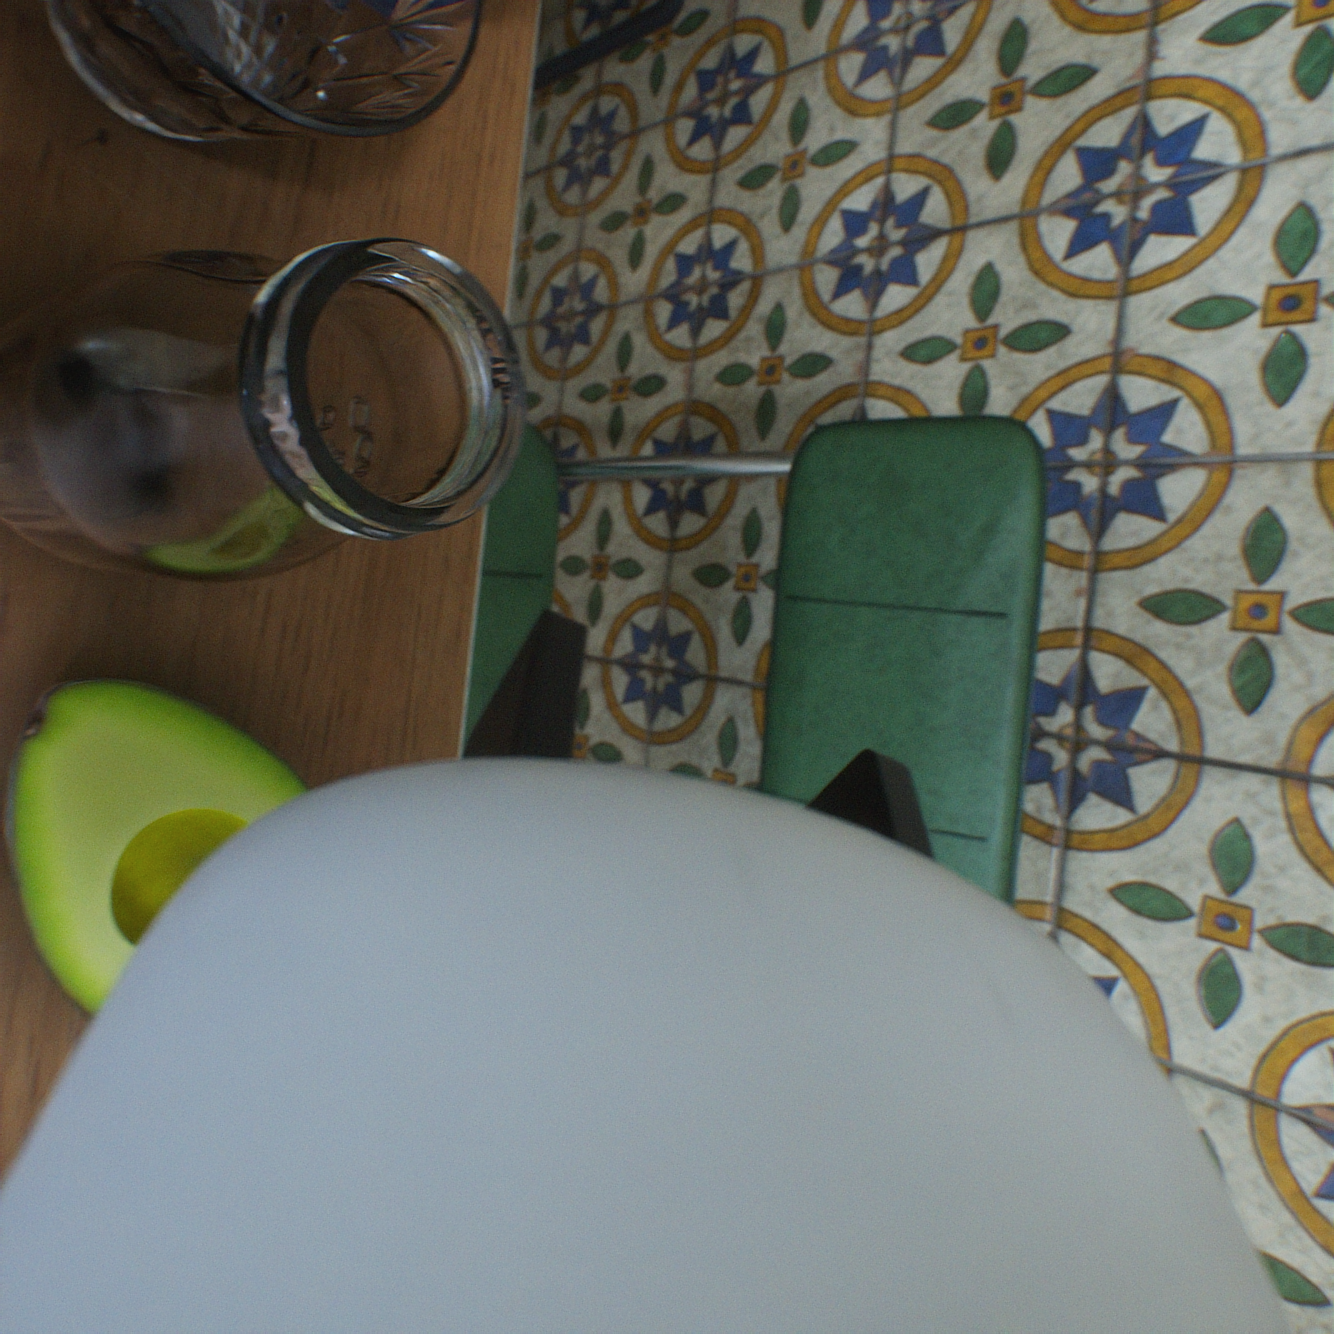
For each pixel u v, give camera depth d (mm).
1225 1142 553
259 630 256
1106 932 609
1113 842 612
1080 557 644
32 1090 222
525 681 72
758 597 834
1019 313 691
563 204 1087
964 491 529
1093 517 640
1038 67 699
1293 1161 530
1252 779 562
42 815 192
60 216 214
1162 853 591
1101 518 637
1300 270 570
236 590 251
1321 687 543
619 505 971
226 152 241
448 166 291
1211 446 594
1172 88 632
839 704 566
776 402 841
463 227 297
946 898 50
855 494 569
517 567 706
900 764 86
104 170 220
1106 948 608
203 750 215
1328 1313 513
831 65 835
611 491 982
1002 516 517
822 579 577
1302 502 558
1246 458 580
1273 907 548
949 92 750
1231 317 594
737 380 876
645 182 992
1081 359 656
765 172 877
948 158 744
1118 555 627
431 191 287
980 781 519
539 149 1131
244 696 255
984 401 703
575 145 1082
